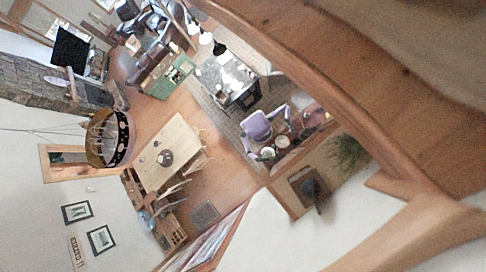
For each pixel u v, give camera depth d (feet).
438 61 0.638
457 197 0.935
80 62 13.760
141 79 11.490
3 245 4.666
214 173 11.012
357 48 1.311
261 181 9.317
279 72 8.199
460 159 0.956
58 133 8.602
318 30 1.449
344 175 2.652
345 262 1.114
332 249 1.512
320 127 5.041
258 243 3.064
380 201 1.542
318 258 1.545
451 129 0.994
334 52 1.376
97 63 15.391
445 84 0.676
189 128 9.378
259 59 11.177
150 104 13.841
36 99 8.002
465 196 0.925
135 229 9.011
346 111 1.624
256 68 11.148
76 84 11.584
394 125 1.142
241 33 2.389
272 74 8.281
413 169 1.049
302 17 1.519
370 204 1.643
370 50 1.270
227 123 11.230
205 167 11.282
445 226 0.800
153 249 8.954
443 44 0.589
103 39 15.822
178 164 9.136
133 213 9.761
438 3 0.561
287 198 2.899
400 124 1.125
